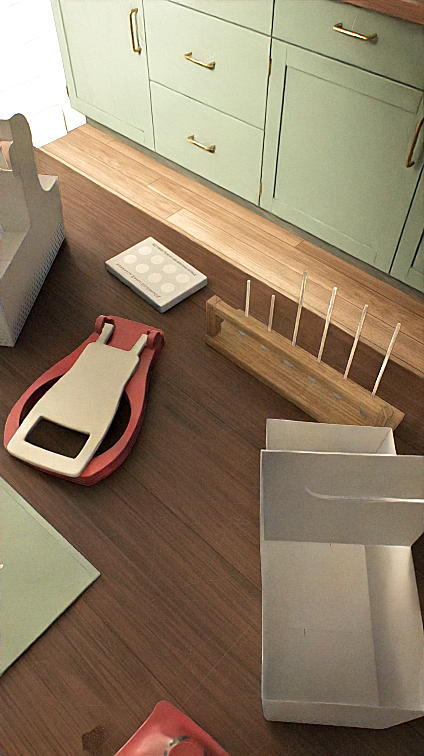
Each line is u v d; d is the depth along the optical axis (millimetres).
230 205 2351
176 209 2335
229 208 2338
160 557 488
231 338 629
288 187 2022
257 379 608
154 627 452
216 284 701
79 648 443
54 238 715
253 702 419
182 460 547
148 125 2345
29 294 658
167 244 750
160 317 666
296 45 1676
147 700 420
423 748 401
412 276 1864
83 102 2566
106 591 470
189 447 556
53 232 707
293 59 1700
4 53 2297
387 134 1640
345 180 1835
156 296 671
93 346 605
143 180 2467
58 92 2572
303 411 582
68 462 518
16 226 758
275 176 2029
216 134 2105
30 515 509
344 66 1601
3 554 487
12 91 2409
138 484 531
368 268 2069
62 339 645
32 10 2288
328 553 488
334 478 329
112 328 623
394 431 566
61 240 745
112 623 454
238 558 487
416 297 1994
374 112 1628
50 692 424
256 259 2138
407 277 1881
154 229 770
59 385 573
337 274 2084
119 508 516
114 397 563
